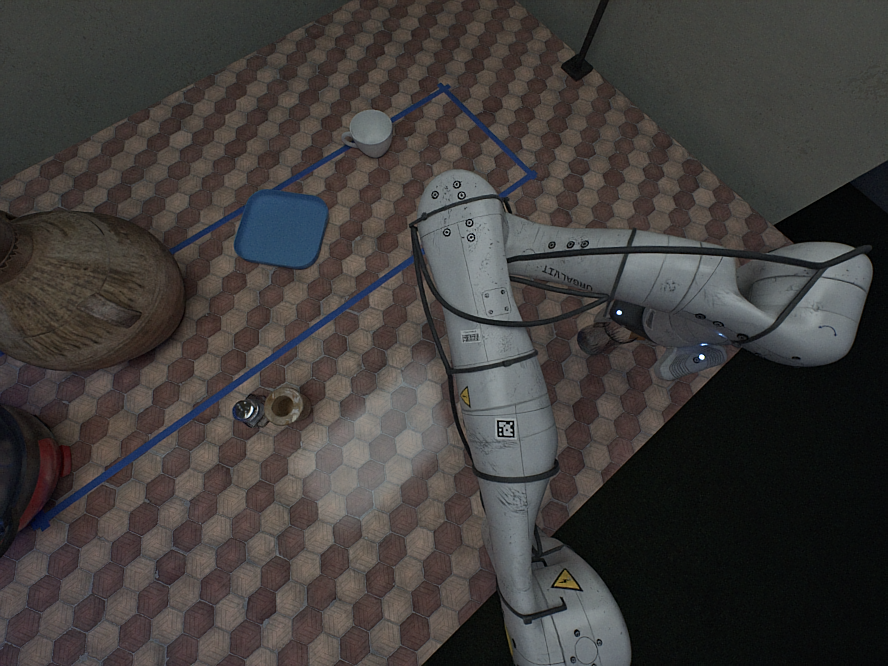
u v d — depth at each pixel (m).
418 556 0.603
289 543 0.602
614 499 1.352
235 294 0.714
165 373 0.669
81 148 0.792
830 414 1.515
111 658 0.554
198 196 0.770
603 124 0.855
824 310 0.267
